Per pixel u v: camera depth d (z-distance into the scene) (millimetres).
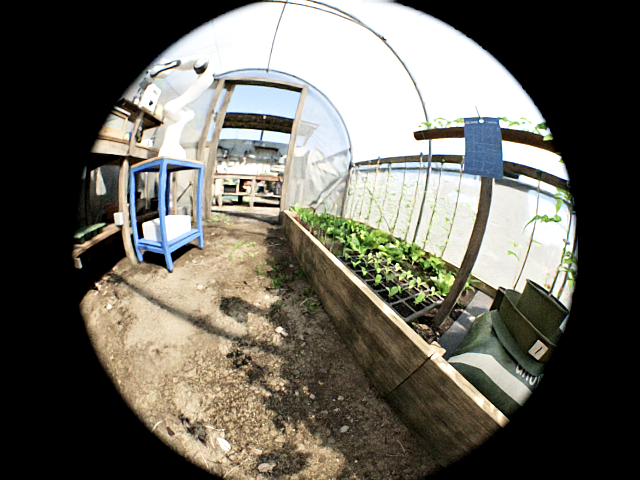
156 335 227
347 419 197
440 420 96
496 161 137
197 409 118
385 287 417
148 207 1028
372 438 141
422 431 110
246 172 3113
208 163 1301
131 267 394
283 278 777
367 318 355
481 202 229
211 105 926
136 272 392
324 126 1641
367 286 410
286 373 310
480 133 147
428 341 276
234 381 240
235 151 2788
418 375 189
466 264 277
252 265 831
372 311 340
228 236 1216
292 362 349
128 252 372
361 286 400
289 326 484
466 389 95
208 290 538
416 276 648
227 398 187
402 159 1179
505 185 419
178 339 268
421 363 193
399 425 164
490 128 118
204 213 1501
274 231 1594
